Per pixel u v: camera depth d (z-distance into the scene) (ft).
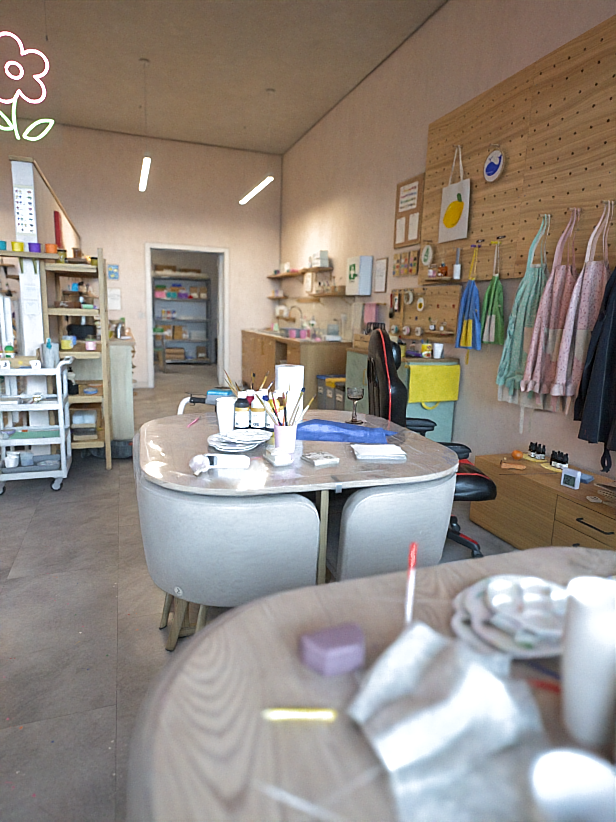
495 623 2.468
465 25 12.156
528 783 1.576
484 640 2.415
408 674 2.091
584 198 9.072
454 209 12.445
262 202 25.935
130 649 6.078
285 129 22.179
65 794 4.255
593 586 1.970
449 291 12.888
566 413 9.334
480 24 11.661
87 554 8.354
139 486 4.886
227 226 25.574
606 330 8.300
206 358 38.340
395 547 5.017
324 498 5.065
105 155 23.211
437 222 13.274
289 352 19.296
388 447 5.772
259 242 26.251
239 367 27.096
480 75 11.718
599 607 1.968
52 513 9.938
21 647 6.050
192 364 37.002
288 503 4.543
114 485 11.598
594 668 1.801
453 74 12.647
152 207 24.262
